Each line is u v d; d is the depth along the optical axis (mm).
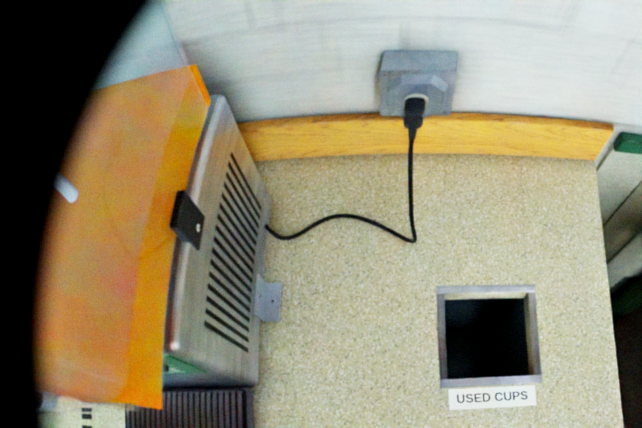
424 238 755
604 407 799
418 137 730
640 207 1122
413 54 551
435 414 711
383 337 706
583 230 849
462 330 1654
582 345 808
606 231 1244
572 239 839
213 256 441
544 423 762
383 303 715
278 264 666
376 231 731
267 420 620
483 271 777
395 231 737
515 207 816
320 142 678
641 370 1846
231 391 591
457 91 660
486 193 804
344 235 712
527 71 641
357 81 586
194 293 393
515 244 804
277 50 474
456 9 497
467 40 557
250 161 534
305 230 685
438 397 717
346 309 694
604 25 563
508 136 772
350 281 703
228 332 496
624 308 1772
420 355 720
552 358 787
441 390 721
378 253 726
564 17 541
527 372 1242
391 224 741
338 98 610
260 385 625
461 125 720
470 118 713
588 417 787
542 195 837
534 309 792
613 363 819
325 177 715
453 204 782
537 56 612
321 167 715
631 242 1335
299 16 432
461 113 710
